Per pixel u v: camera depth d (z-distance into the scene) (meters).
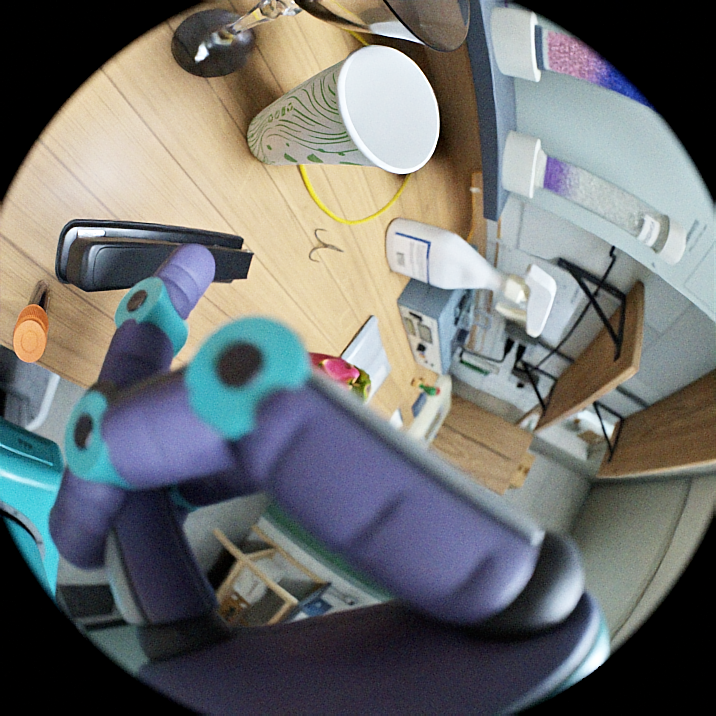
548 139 0.195
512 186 0.221
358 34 0.142
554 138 0.188
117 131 0.077
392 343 0.541
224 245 0.182
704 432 0.234
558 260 0.457
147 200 0.123
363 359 0.440
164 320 0.055
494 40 0.085
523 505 1.753
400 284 0.464
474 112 0.284
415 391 0.846
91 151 0.071
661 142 0.085
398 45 0.181
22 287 0.068
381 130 0.149
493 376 1.190
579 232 0.368
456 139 0.354
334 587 1.882
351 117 0.153
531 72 0.099
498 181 0.214
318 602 1.637
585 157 0.179
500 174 0.208
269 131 0.130
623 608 0.449
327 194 0.250
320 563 1.985
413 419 1.005
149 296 0.052
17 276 0.063
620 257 0.332
